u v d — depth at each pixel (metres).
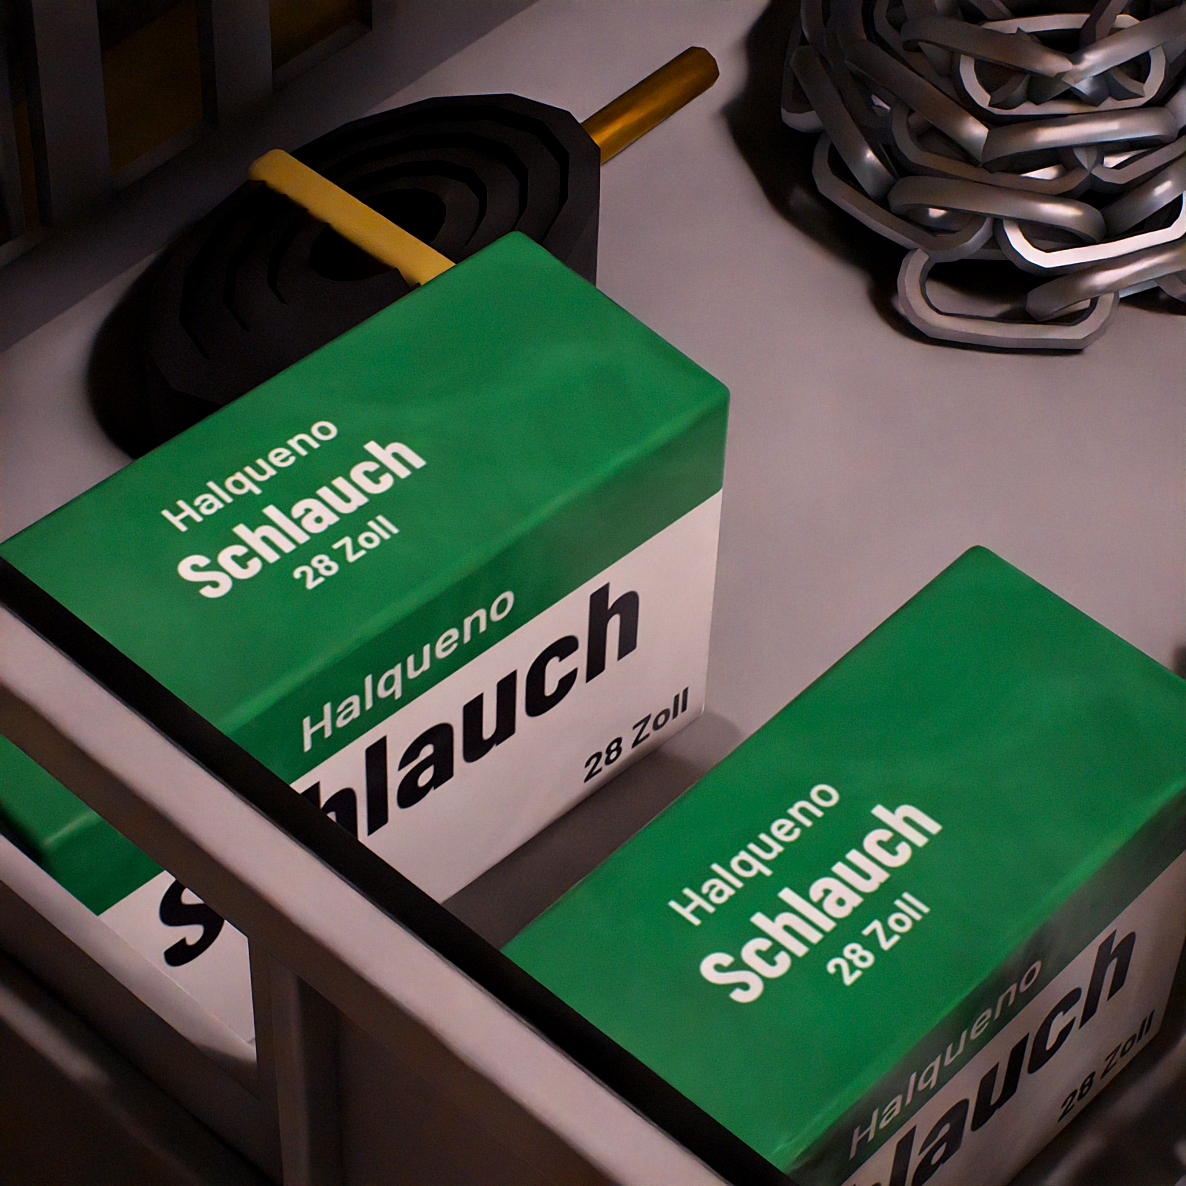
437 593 0.450
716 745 0.524
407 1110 0.325
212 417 0.468
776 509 0.557
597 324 0.483
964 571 0.454
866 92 0.593
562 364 0.477
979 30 0.573
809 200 0.607
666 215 0.603
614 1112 0.292
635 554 0.482
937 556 0.551
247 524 0.455
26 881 0.368
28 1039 0.372
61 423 0.565
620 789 0.517
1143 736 0.436
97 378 0.572
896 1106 0.413
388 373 0.475
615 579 0.482
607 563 0.478
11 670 0.322
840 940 0.413
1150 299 0.593
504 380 0.475
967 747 0.434
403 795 0.474
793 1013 0.406
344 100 0.611
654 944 0.412
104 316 0.582
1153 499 0.561
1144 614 0.544
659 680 0.509
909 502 0.559
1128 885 0.437
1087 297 0.572
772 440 0.567
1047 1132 0.472
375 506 0.458
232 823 0.311
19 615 0.336
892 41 0.588
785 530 0.554
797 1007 0.406
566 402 0.472
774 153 0.615
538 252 0.492
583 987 0.407
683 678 0.514
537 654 0.478
